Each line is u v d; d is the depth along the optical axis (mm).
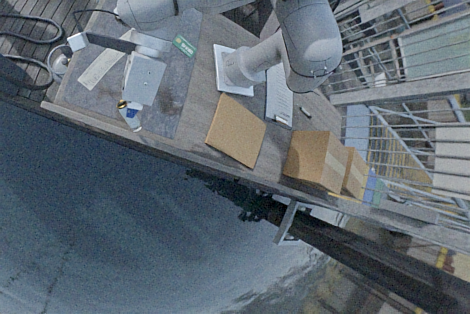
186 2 143
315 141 351
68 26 1369
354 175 286
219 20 495
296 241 1277
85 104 484
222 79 473
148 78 265
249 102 482
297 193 388
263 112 481
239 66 399
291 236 1311
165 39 231
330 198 530
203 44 491
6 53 1366
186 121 482
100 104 484
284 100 477
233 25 494
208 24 494
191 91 485
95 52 490
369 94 450
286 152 473
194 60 489
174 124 480
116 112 483
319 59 103
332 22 79
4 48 1369
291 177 442
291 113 475
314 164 332
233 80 454
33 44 1365
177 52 489
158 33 223
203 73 487
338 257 577
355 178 285
